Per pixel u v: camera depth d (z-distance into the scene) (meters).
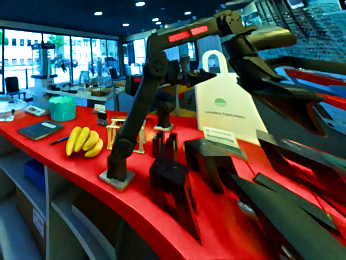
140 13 4.818
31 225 0.746
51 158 0.539
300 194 0.378
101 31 7.852
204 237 0.281
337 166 0.440
